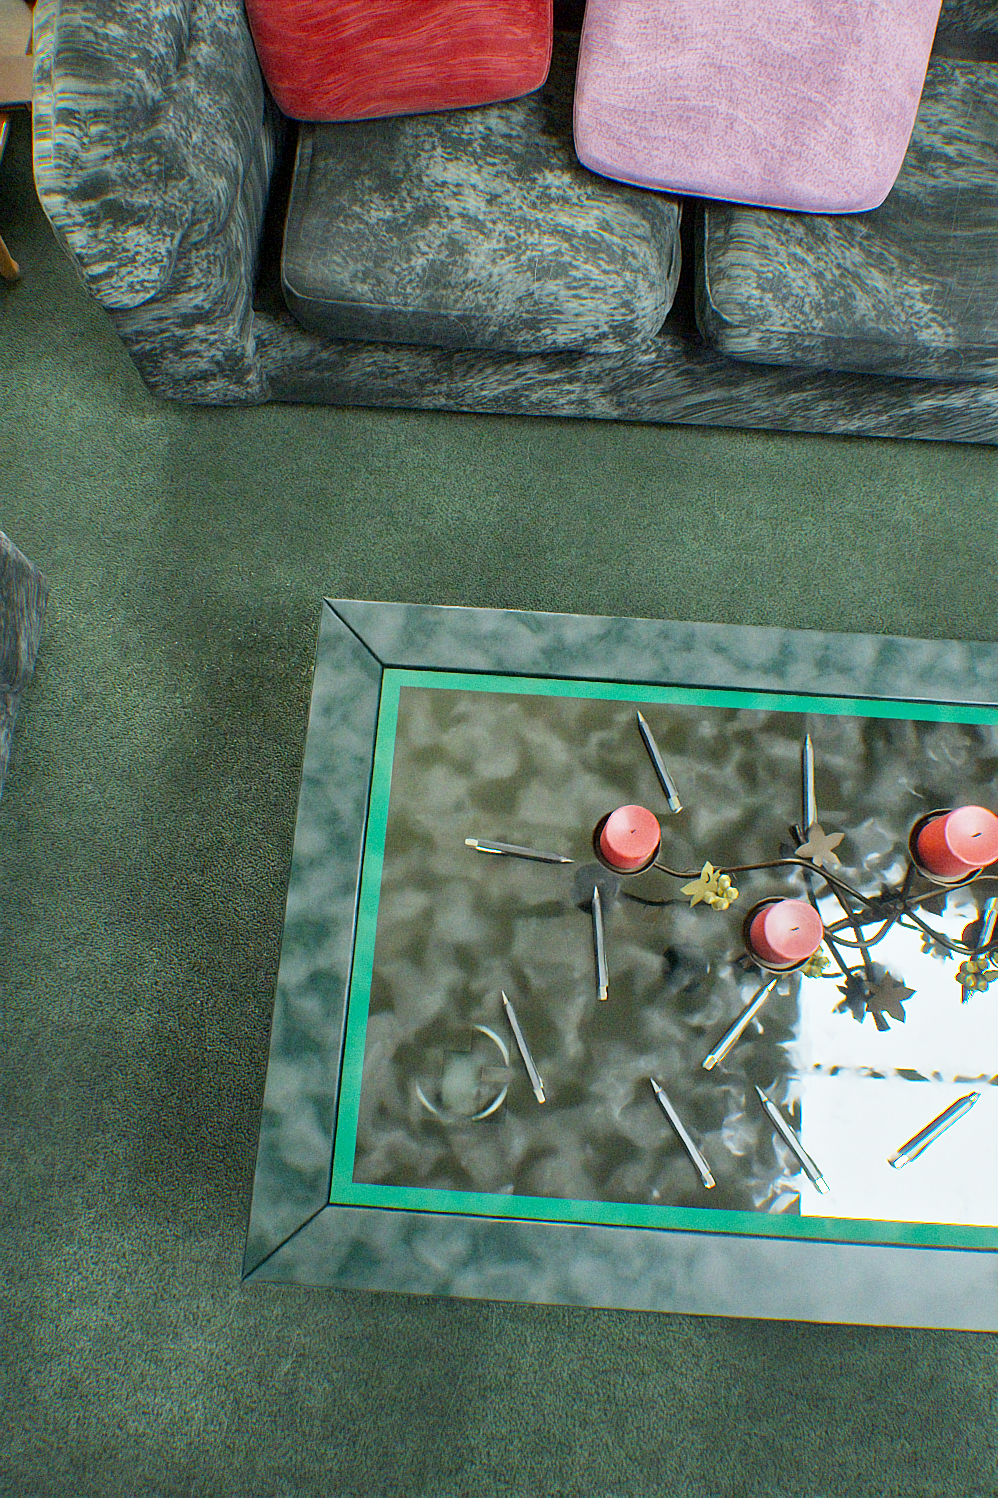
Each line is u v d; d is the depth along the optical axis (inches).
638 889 47.11
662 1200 43.70
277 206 62.08
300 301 55.41
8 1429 55.20
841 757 48.67
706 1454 54.85
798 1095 44.77
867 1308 42.47
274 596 67.79
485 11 50.39
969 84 56.89
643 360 61.41
